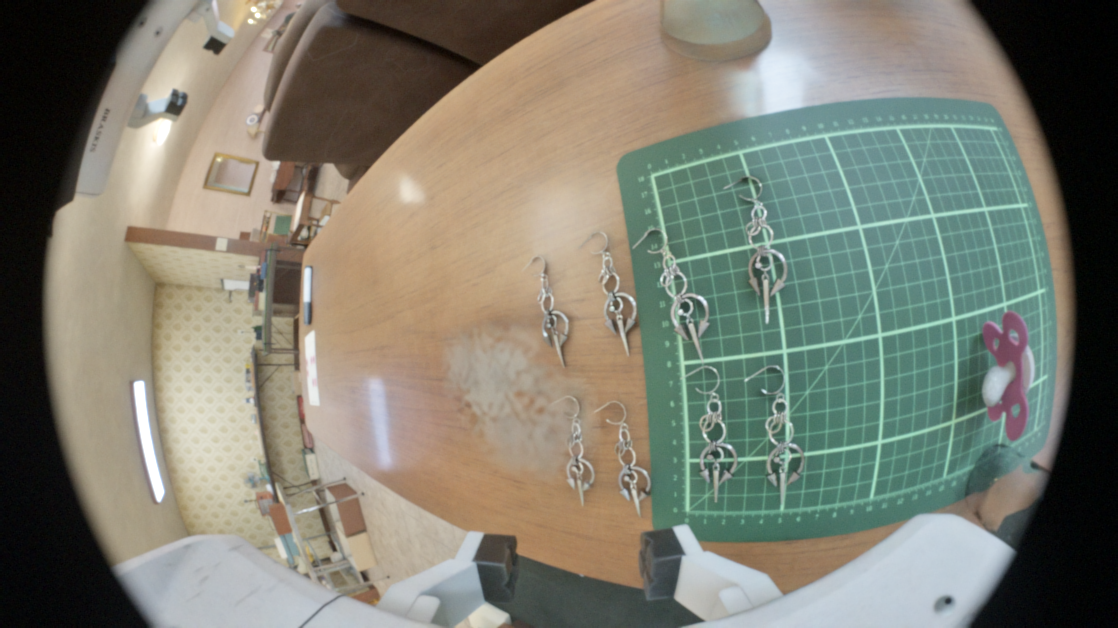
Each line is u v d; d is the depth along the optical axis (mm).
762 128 123
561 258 190
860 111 89
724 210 136
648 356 155
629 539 153
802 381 112
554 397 188
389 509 1817
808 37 98
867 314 95
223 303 2589
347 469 2316
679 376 146
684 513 136
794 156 114
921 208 74
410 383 280
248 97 2543
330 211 2367
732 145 133
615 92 174
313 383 515
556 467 184
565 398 183
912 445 73
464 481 232
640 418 157
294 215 2286
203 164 2127
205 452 1966
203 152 2079
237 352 2711
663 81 155
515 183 216
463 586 60
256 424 2637
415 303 279
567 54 198
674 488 141
